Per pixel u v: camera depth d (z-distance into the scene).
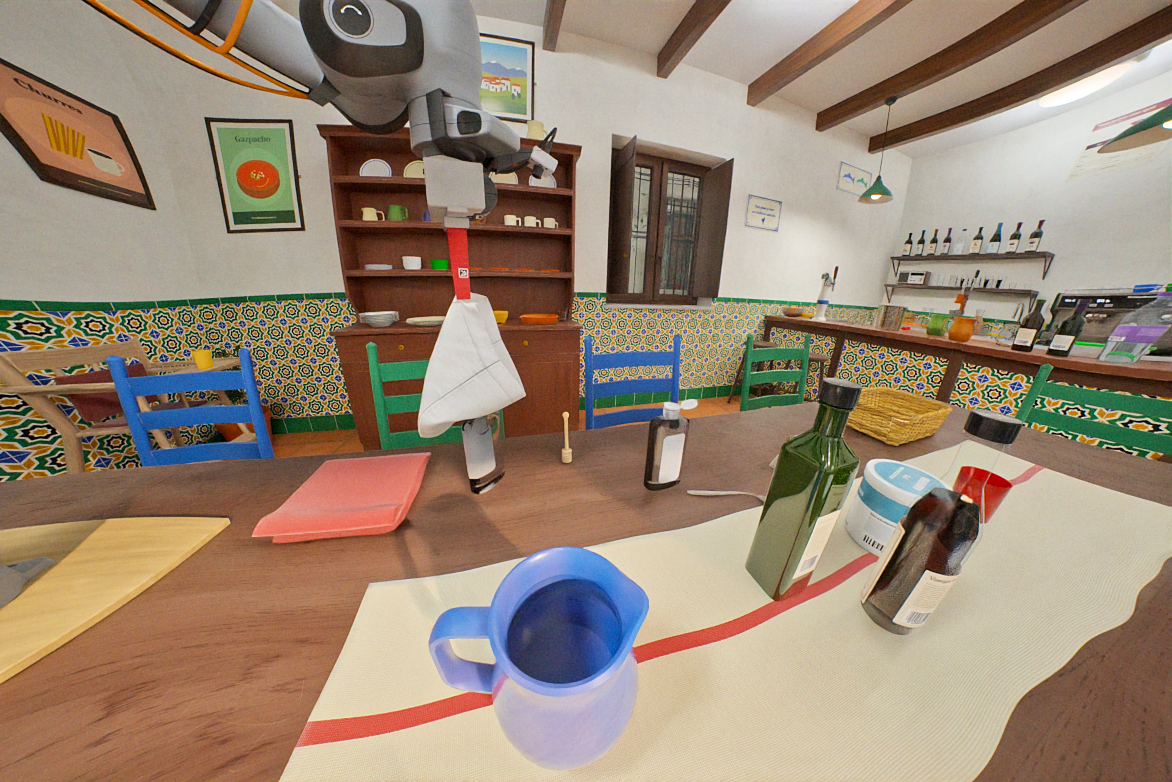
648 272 2.646
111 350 0.997
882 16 1.262
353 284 1.742
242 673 0.204
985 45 1.366
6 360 0.792
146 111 1.250
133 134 1.204
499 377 0.422
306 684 0.205
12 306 0.897
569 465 0.568
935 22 1.371
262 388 1.861
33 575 0.256
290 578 0.298
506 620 0.184
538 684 0.136
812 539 0.272
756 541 0.327
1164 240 1.644
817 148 2.526
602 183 2.125
